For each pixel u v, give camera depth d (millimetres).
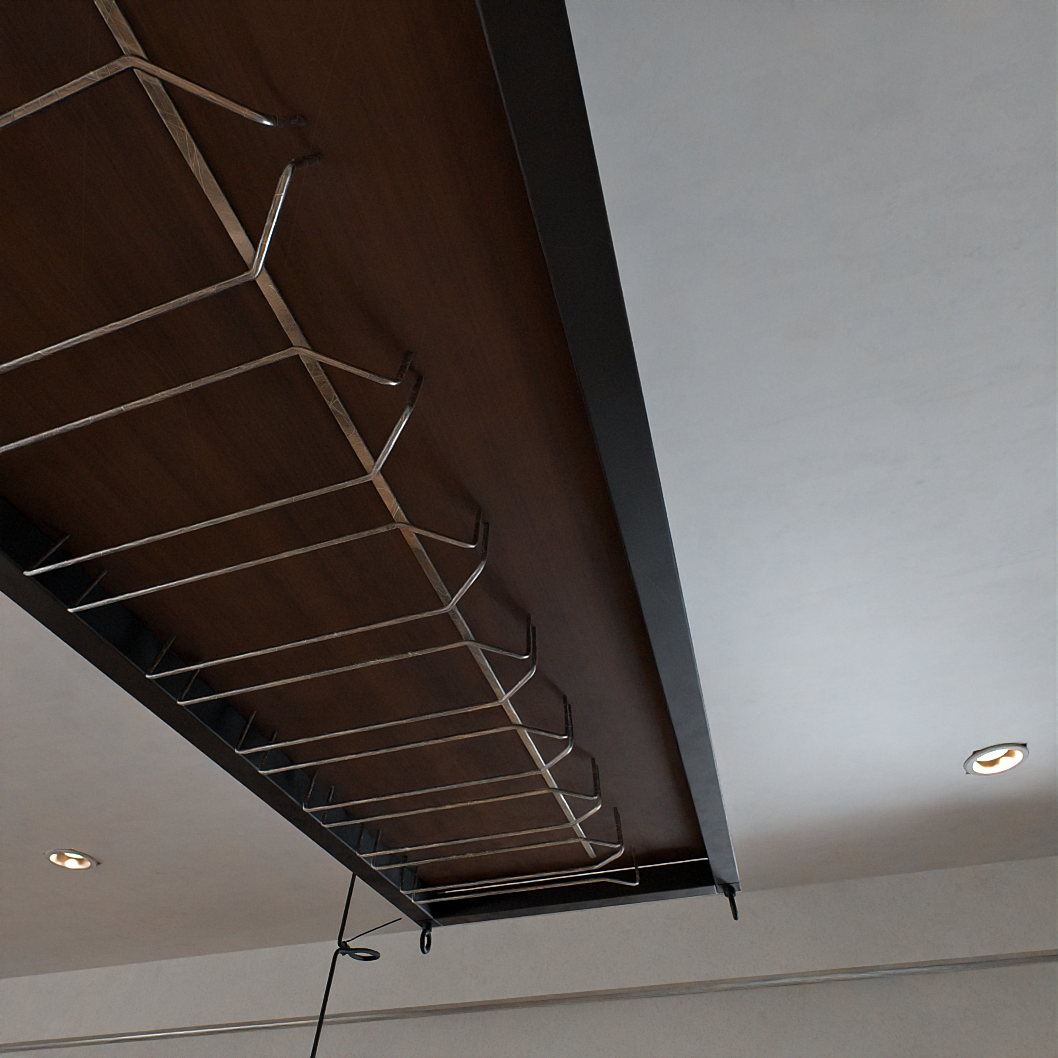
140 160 242
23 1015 1947
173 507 356
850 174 517
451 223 257
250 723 485
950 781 1205
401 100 229
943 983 1410
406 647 441
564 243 236
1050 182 521
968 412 666
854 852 1424
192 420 318
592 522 365
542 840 655
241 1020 1725
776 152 506
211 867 1467
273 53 220
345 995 1691
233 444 328
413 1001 1626
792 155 507
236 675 462
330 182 247
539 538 373
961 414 668
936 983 1413
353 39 218
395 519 359
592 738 522
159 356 295
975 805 1272
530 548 378
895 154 507
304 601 409
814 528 774
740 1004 1495
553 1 189
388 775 562
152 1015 1816
